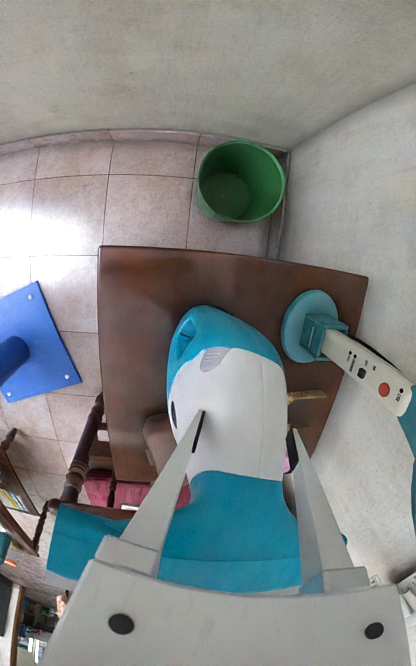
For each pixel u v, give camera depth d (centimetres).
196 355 21.4
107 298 34.8
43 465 117.6
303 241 69.2
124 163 75.8
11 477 100.6
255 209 78.4
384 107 29.6
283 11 14.2
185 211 85.6
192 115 55.5
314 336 35.1
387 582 23.3
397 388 20.4
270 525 13.0
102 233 83.8
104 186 77.7
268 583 11.3
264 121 54.9
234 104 47.5
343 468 45.7
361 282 39.5
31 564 177.3
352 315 41.5
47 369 97.2
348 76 26.4
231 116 54.5
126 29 19.1
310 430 49.8
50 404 104.6
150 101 47.0
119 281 34.2
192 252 34.3
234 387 17.4
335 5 9.9
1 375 71.6
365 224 43.1
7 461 96.3
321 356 34.6
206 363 19.6
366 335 44.1
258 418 16.3
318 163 57.6
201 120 58.5
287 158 74.1
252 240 92.7
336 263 54.0
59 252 83.3
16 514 134.7
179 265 34.7
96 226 82.5
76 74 30.1
